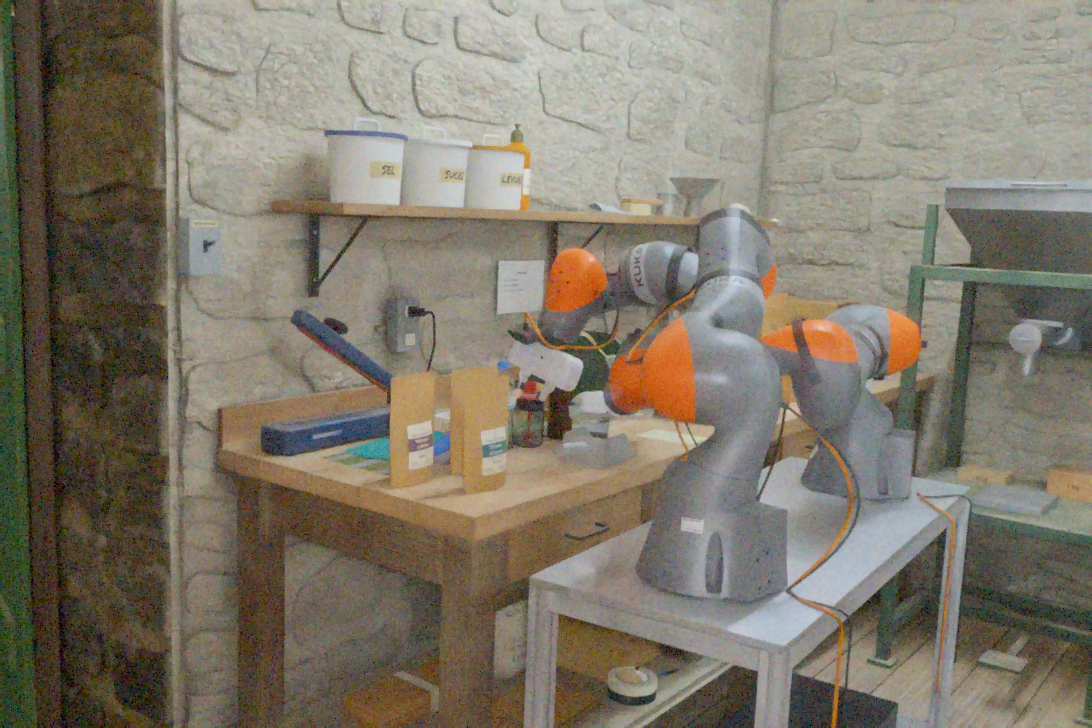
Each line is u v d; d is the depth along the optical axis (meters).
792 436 2.993
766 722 1.623
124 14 2.187
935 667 2.667
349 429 2.356
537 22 3.001
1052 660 3.516
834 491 2.472
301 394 2.485
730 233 2.047
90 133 2.305
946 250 3.826
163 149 2.157
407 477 2.024
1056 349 3.562
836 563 1.980
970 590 3.806
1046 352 3.581
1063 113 3.554
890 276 3.960
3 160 2.457
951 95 3.770
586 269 2.315
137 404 2.293
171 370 2.201
